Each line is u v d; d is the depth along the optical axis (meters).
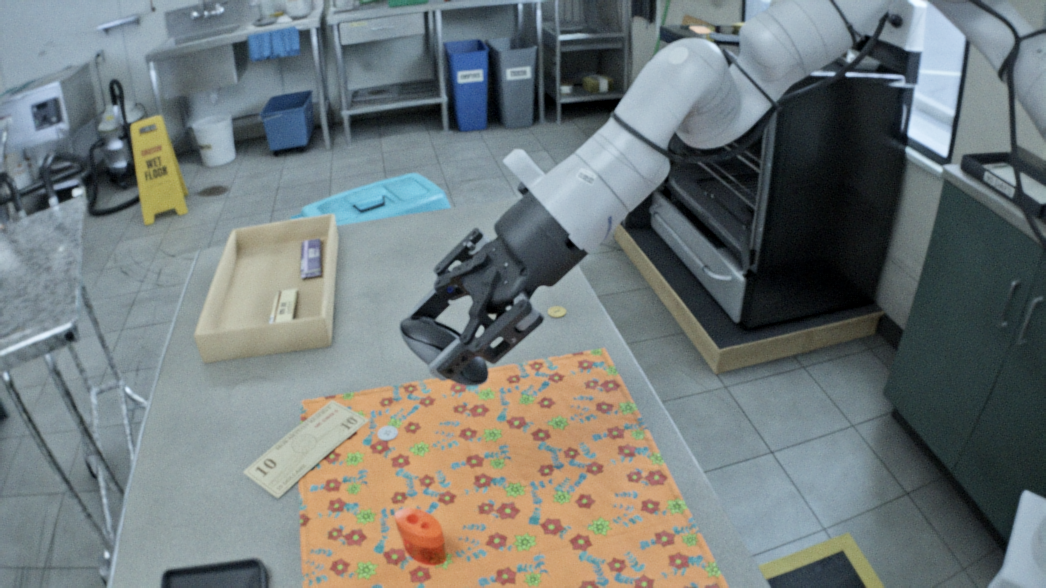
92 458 1.765
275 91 4.540
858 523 1.652
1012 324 1.362
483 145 4.197
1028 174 1.486
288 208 3.524
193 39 4.074
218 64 3.802
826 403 2.090
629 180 0.542
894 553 1.543
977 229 1.452
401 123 4.673
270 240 1.161
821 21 0.495
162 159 3.416
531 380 0.847
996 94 1.587
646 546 0.622
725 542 0.619
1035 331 1.282
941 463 1.757
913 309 1.763
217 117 4.269
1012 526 1.363
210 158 4.167
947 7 0.504
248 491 0.686
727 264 2.196
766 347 2.259
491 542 0.634
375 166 3.975
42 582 1.434
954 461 1.617
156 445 0.740
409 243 1.166
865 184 2.029
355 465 0.725
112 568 0.573
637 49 4.302
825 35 0.499
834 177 1.981
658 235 2.860
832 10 0.490
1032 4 1.335
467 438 0.761
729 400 2.138
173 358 0.895
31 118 3.441
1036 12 1.330
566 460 0.728
